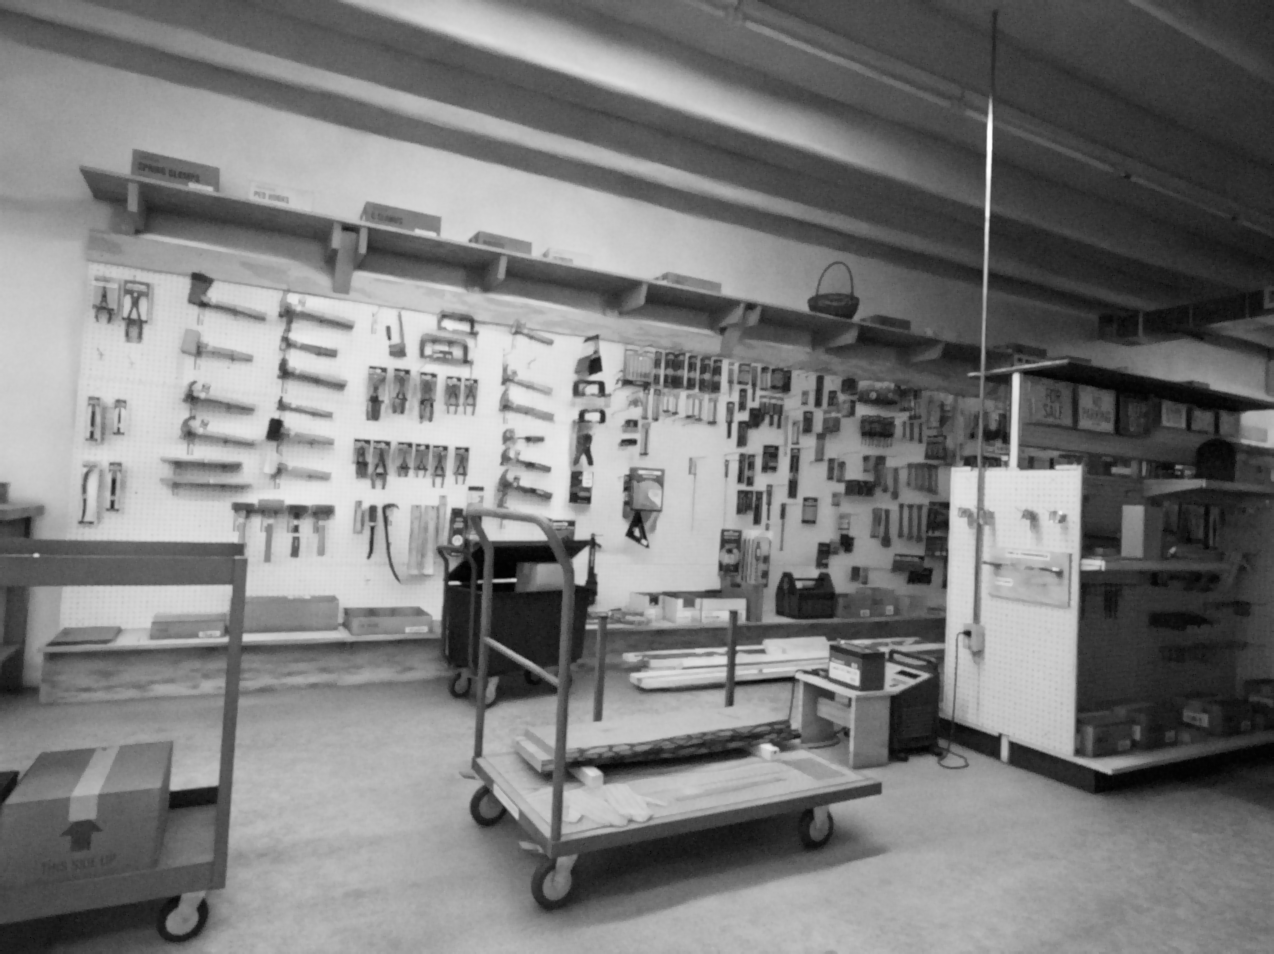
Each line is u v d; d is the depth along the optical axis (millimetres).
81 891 1573
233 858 2068
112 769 1785
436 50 3967
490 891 1963
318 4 3635
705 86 3866
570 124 4414
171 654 3560
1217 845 2474
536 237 4778
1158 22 3462
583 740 2289
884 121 4405
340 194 4251
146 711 3316
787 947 1780
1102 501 3494
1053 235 6112
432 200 4484
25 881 1584
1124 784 2973
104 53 3757
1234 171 4617
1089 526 3443
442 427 4447
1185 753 3056
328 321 4169
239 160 4023
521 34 3425
